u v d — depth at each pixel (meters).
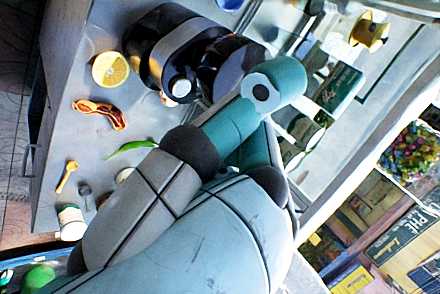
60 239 1.913
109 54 0.425
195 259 0.066
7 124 1.101
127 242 0.067
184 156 0.085
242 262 0.073
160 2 0.445
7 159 1.210
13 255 1.695
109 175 0.680
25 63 0.987
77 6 0.461
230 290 0.073
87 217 0.736
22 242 1.665
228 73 0.321
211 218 0.073
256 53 0.326
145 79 0.422
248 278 0.076
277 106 0.103
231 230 0.072
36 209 0.587
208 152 0.088
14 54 0.942
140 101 0.583
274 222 0.080
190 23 0.373
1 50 0.910
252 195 0.079
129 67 0.504
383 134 0.369
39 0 0.880
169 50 0.354
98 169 0.639
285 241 0.087
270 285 0.088
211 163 0.089
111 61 0.435
